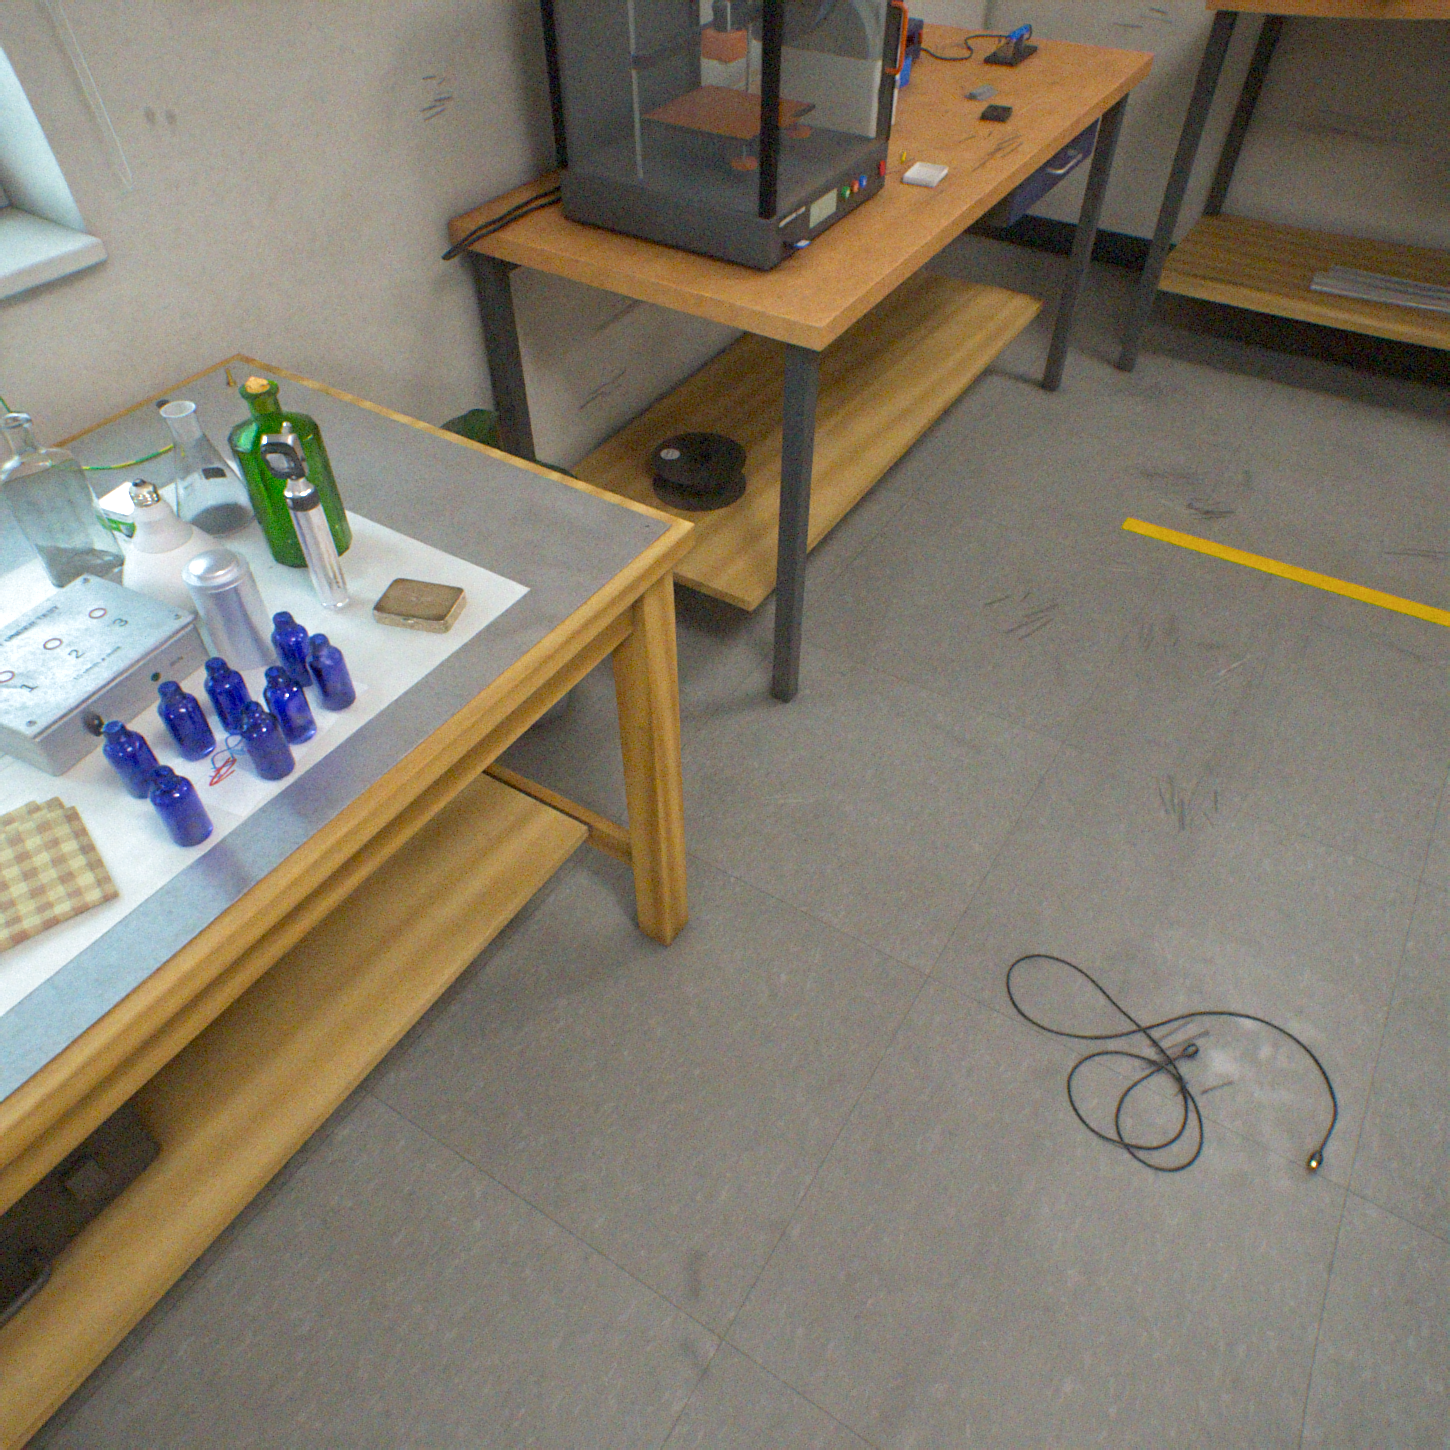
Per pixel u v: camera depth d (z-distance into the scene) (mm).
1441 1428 1347
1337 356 3195
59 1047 808
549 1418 1336
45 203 1420
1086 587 2460
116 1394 1365
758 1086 1628
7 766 1003
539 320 2187
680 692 2227
